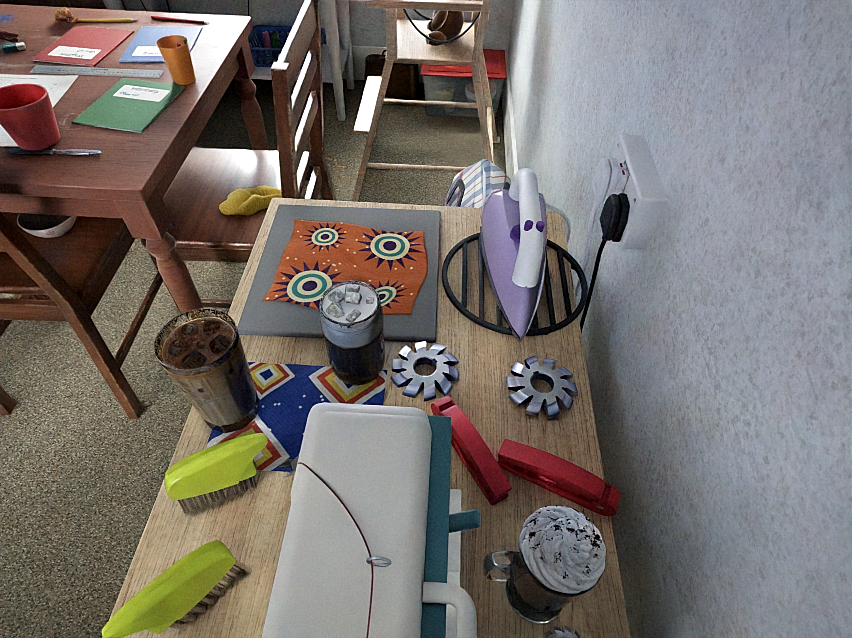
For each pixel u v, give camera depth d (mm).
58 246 1363
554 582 460
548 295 868
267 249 922
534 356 786
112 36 1440
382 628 318
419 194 2245
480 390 763
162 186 1190
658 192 669
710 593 515
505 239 843
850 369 356
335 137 2503
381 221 973
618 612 587
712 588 512
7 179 1049
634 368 741
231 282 1907
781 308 430
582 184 1079
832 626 361
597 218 960
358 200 2212
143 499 1411
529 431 724
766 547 434
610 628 577
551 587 465
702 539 534
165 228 1169
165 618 502
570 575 461
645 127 749
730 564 483
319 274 885
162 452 1494
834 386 369
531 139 1784
